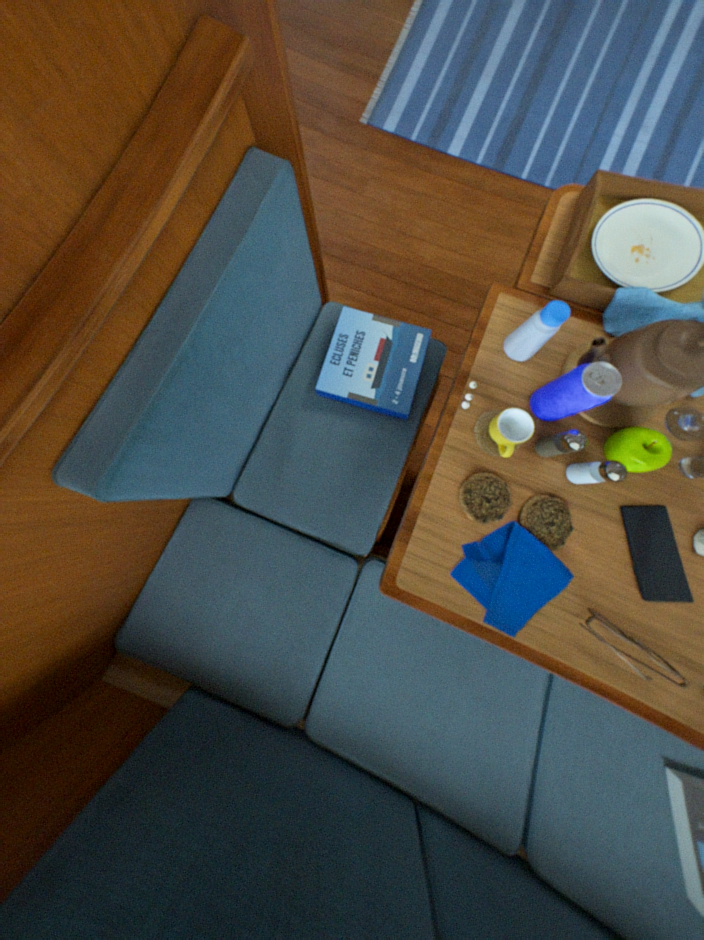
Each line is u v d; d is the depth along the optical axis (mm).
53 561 480
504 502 474
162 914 412
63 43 336
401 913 504
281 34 573
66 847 438
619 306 534
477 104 1606
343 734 662
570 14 1700
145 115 412
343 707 670
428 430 1270
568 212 600
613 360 450
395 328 786
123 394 433
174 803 501
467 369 534
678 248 561
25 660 518
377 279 1413
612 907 626
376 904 496
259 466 774
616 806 644
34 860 480
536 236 590
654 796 648
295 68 1640
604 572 469
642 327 439
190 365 474
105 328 410
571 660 445
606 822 640
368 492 761
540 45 1669
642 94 1610
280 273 609
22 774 552
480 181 1524
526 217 1486
